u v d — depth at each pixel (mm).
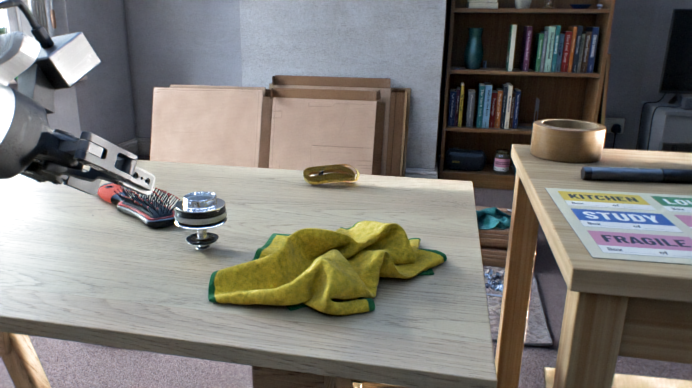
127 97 3755
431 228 778
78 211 828
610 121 3224
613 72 3179
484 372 459
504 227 2197
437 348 492
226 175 1029
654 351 490
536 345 1645
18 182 969
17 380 1224
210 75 3661
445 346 495
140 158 3817
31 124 459
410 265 641
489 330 522
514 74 3017
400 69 3032
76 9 3182
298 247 622
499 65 3267
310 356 479
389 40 3001
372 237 633
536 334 1705
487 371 461
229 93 3152
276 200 890
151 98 3791
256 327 522
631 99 3201
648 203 625
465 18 3231
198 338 502
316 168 966
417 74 3022
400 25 2968
